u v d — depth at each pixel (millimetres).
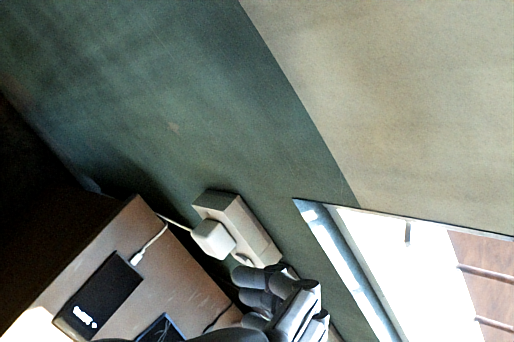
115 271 753
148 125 630
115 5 430
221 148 527
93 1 453
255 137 453
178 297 838
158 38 427
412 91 268
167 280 820
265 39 326
